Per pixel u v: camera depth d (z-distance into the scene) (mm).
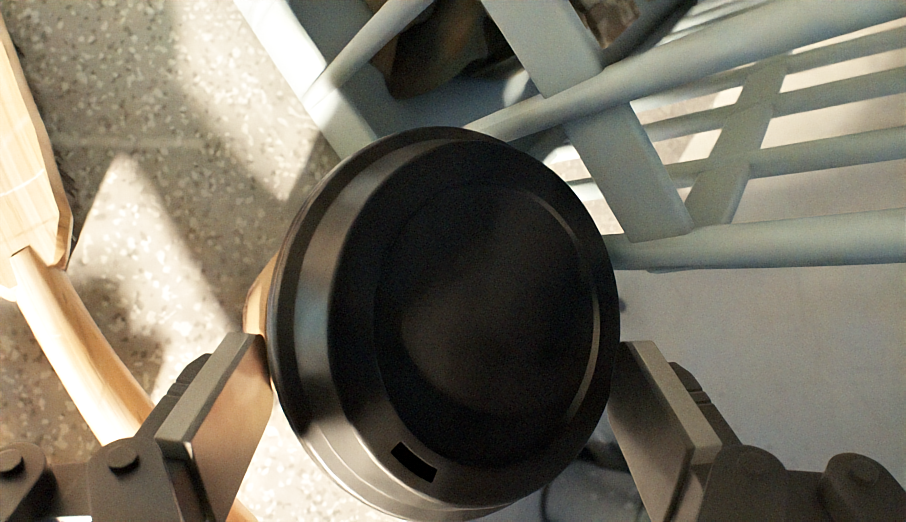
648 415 89
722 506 60
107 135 151
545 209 112
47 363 125
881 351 692
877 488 59
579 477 1309
